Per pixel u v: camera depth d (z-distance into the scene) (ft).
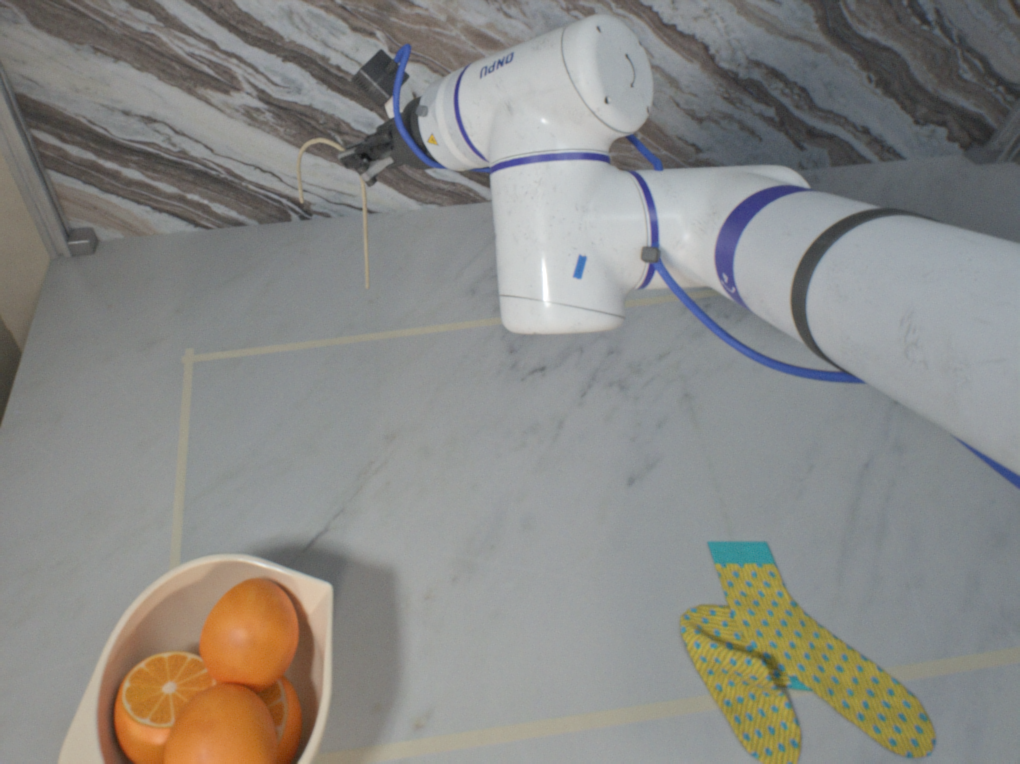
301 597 2.384
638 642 2.607
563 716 2.445
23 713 2.504
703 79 4.028
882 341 1.138
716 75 4.019
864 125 4.399
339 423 3.340
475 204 4.468
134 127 3.829
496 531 2.933
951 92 4.298
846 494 2.994
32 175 3.804
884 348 1.135
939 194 4.381
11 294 4.811
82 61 3.539
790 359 3.514
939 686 2.473
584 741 2.390
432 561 2.852
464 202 4.459
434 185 4.337
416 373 3.537
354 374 3.545
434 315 3.811
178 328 3.802
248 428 3.336
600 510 2.983
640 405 3.353
